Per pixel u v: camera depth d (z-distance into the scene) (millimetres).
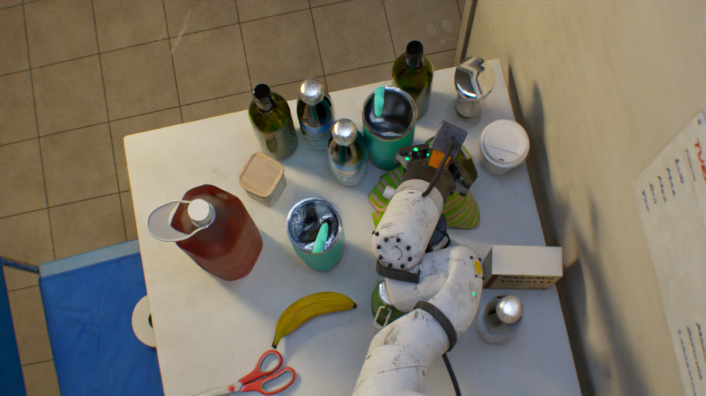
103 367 2122
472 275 1386
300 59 2745
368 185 1912
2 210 2680
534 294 1858
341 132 1659
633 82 1232
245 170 1830
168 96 2734
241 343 1856
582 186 1597
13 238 2663
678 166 1122
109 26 2785
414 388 1259
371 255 1884
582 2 1380
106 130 2719
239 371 1845
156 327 1867
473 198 1826
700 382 1188
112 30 2782
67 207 2676
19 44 2783
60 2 2806
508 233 1884
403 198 1441
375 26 2759
